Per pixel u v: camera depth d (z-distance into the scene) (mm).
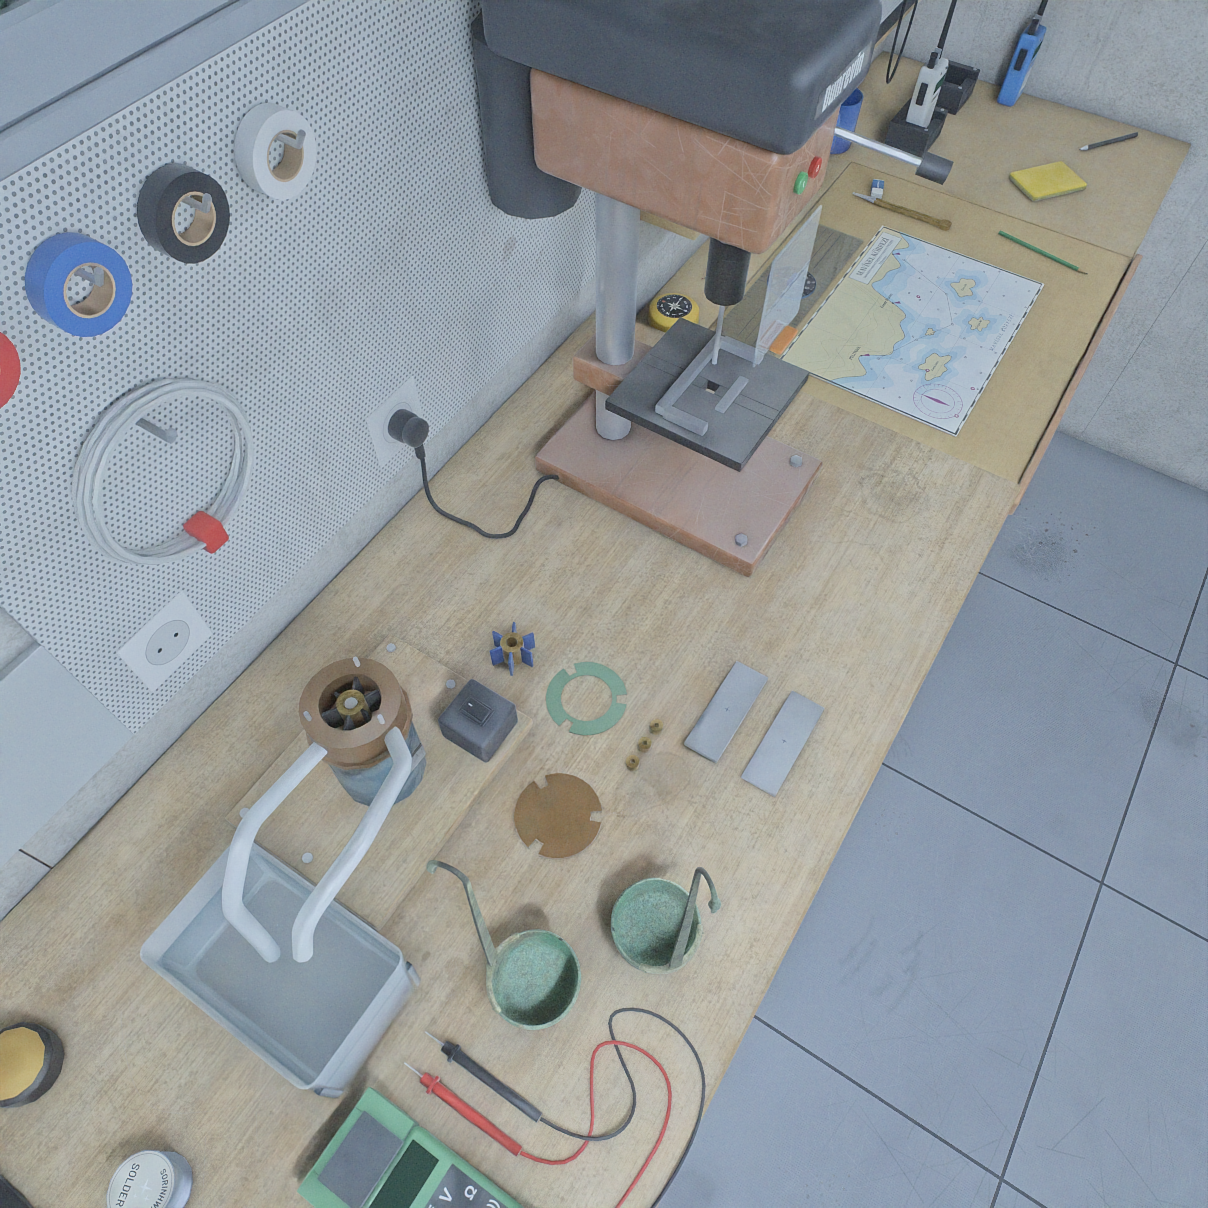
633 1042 825
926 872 1790
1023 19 1802
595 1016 836
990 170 1738
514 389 1273
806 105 673
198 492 830
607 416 1149
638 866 911
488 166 924
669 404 1012
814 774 966
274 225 762
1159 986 1678
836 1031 1634
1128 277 1549
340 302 874
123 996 843
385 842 905
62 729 822
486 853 918
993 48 1867
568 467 1156
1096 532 2248
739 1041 827
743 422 1009
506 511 1155
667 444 1179
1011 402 1404
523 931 835
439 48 830
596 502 1164
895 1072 1599
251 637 1018
